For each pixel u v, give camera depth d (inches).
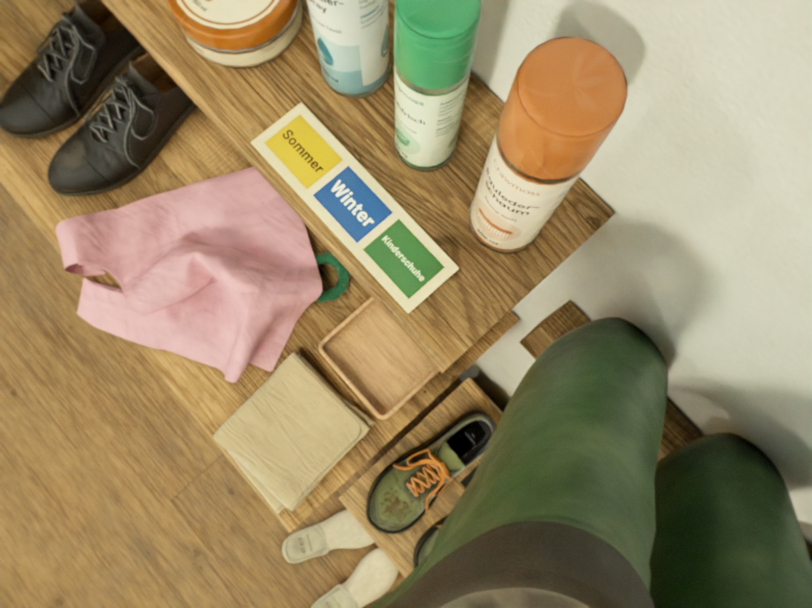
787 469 19.64
